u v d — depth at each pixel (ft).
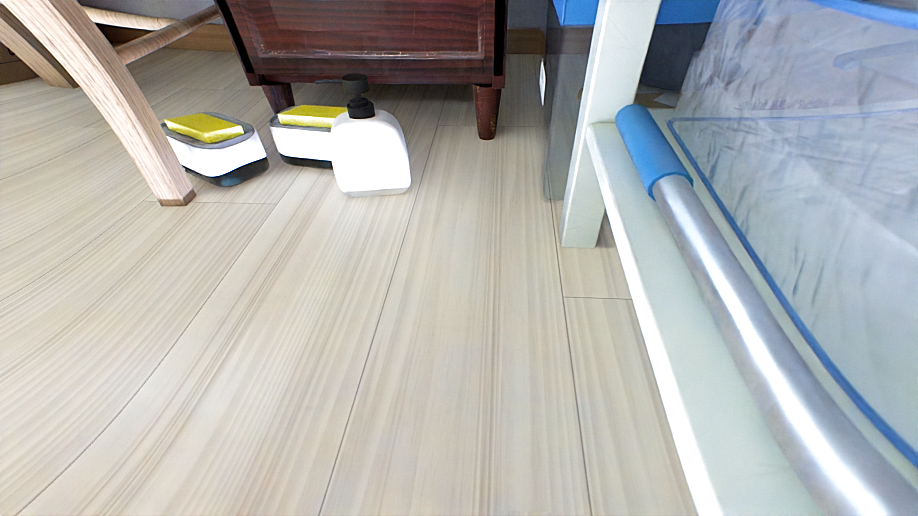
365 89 1.918
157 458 1.258
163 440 1.294
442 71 2.408
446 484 1.184
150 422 1.338
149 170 2.085
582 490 1.168
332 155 2.080
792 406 0.585
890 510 0.501
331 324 1.614
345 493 1.171
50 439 1.325
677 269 0.938
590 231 1.853
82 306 1.706
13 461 1.295
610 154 1.332
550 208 2.167
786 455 0.579
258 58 2.416
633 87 1.412
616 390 1.392
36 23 1.735
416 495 1.164
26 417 1.381
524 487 1.175
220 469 1.226
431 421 1.320
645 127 1.250
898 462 0.647
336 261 1.883
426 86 3.475
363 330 1.590
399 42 2.330
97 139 2.785
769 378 0.622
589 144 1.473
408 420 1.324
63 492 1.222
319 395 1.393
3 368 1.515
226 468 1.227
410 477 1.199
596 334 1.563
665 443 1.262
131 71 3.730
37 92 3.273
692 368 0.749
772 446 0.649
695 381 0.730
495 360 1.483
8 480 1.262
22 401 1.421
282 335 1.579
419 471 1.210
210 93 3.403
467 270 1.828
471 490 1.171
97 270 1.860
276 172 2.470
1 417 1.390
